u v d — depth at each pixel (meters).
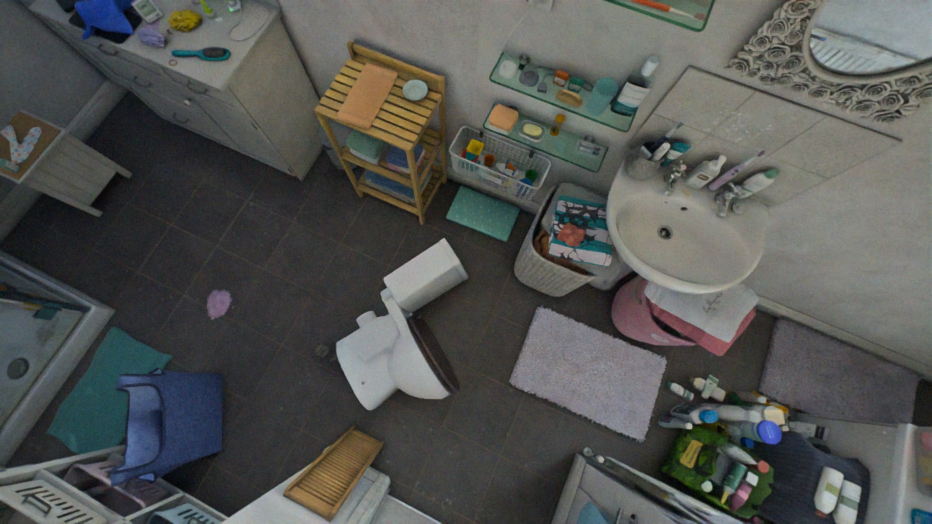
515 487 1.892
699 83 1.113
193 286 2.174
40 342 2.001
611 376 2.019
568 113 1.455
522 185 1.889
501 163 1.892
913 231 1.255
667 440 1.948
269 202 2.315
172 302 2.149
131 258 2.221
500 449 1.939
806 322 2.037
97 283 2.180
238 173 2.369
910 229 1.254
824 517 1.484
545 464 1.920
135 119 2.478
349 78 1.594
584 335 2.073
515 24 1.213
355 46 1.571
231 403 2.002
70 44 2.151
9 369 1.951
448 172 2.287
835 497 1.492
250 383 2.029
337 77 1.596
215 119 1.977
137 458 1.621
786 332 2.075
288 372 2.044
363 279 2.183
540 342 2.064
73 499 1.472
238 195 2.328
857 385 2.001
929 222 1.200
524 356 2.042
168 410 1.652
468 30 1.313
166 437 1.618
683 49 1.054
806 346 2.053
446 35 1.374
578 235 1.549
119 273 2.196
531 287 2.168
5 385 1.943
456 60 1.462
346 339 1.920
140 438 1.666
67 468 1.656
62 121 2.289
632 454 1.931
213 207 2.307
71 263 2.213
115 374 2.036
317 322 2.117
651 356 2.040
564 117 1.446
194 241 2.248
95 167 2.161
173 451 1.642
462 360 2.059
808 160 1.182
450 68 1.515
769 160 1.243
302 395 2.012
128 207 2.309
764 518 1.690
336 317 2.124
